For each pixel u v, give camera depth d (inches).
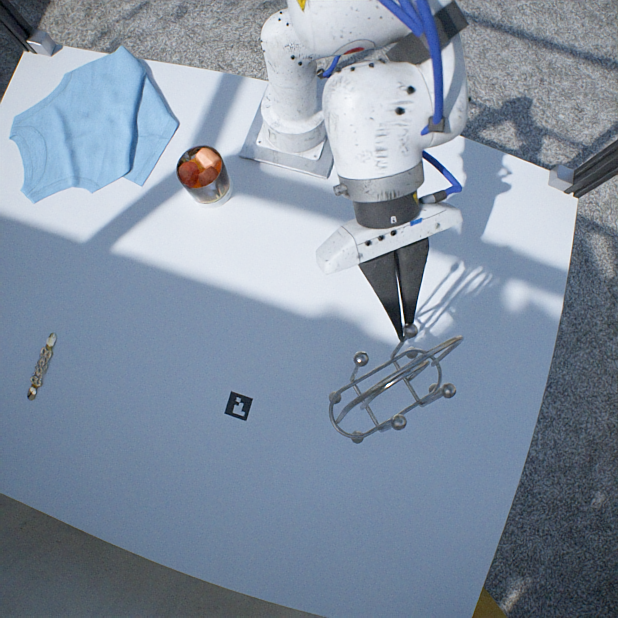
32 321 28.04
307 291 28.16
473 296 28.06
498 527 26.19
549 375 61.27
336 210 28.78
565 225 28.64
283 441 27.05
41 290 28.30
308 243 28.53
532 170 29.15
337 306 28.03
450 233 28.57
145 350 27.77
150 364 27.66
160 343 27.82
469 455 26.83
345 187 13.08
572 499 58.88
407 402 27.29
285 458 26.92
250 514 26.49
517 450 26.81
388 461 26.85
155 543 26.22
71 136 29.55
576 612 56.73
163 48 68.41
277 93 23.06
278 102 24.03
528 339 27.69
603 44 68.32
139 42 68.68
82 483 26.69
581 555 57.77
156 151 29.34
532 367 27.47
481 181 29.02
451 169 29.13
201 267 28.39
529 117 66.41
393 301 16.15
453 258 28.37
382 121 10.90
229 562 26.08
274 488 26.69
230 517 26.46
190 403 27.36
